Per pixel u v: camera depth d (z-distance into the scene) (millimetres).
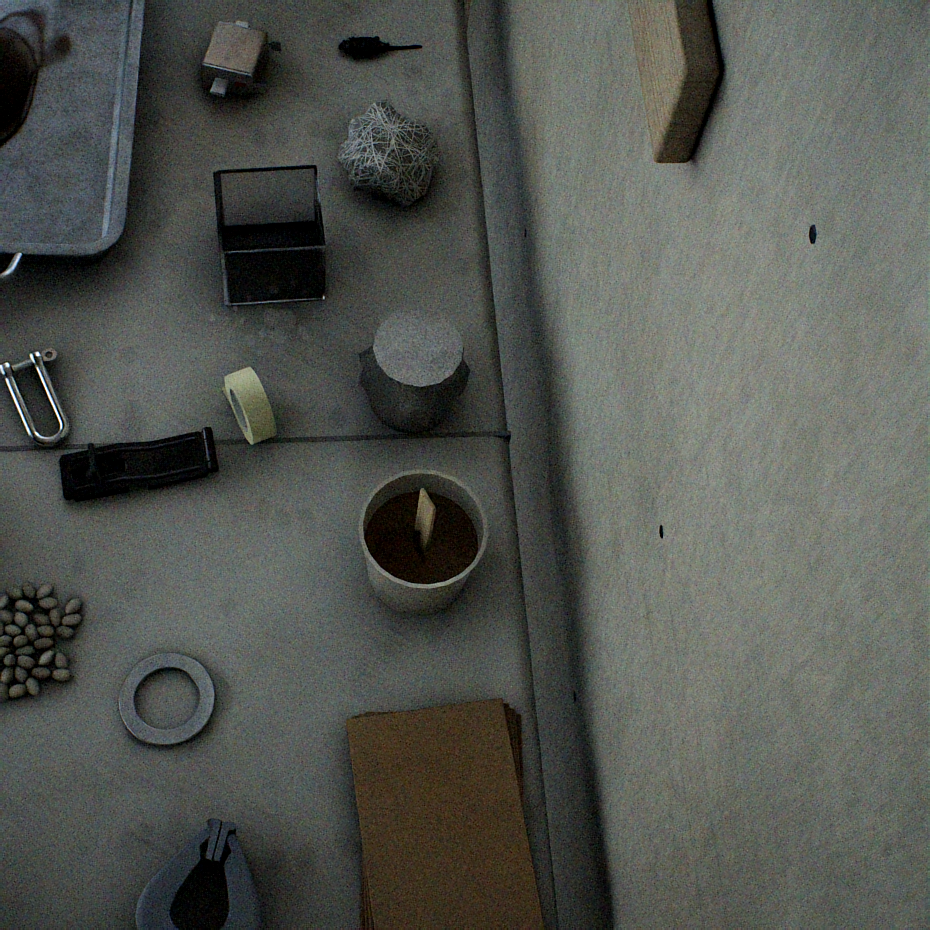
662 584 845
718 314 718
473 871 997
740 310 683
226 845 983
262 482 1127
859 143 536
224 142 1263
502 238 1422
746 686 692
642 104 855
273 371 1170
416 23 1340
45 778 1015
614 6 918
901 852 519
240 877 970
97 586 1079
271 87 1293
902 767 516
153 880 964
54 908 979
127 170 1191
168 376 1160
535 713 1075
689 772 799
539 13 1182
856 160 539
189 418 1146
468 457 1152
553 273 1157
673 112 717
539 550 1265
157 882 963
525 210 1281
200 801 1018
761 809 676
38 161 1234
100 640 1062
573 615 1119
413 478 1063
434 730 1037
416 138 1232
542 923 986
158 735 1030
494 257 1480
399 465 1144
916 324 492
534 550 1292
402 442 1153
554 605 1200
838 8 552
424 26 1339
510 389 1401
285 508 1120
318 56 1313
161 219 1223
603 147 963
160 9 1321
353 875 1006
